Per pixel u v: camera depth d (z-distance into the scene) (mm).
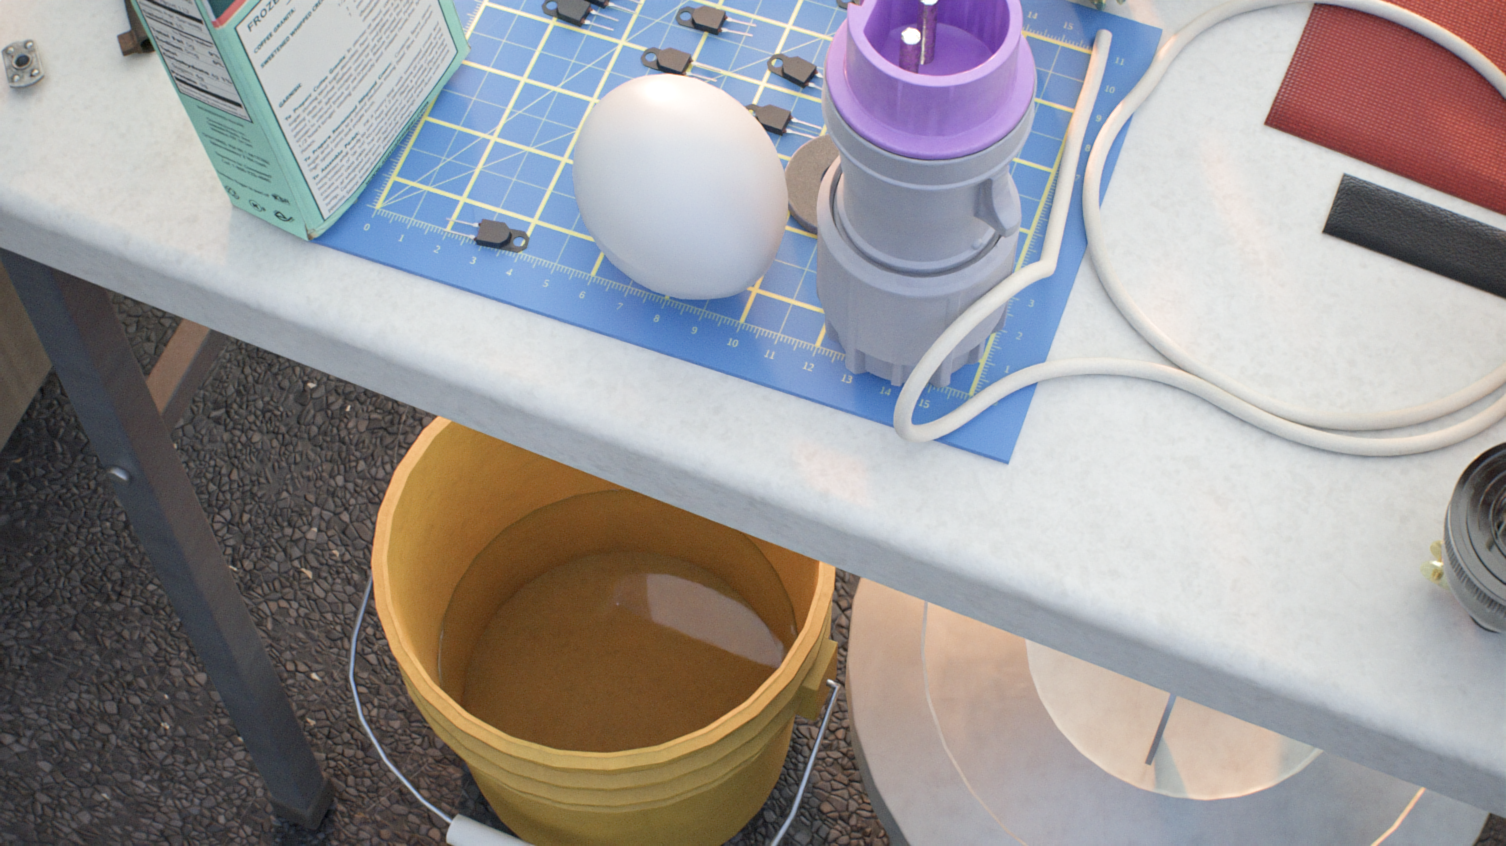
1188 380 806
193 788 1531
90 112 864
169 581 1221
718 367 812
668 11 878
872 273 744
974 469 798
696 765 1317
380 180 847
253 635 1307
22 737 1546
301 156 801
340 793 1529
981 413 804
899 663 1194
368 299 828
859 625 1213
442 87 857
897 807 1171
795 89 862
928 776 1169
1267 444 801
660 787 1337
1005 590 786
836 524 796
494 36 874
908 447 801
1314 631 771
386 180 847
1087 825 1147
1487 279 826
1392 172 847
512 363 817
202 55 759
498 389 815
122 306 1689
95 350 1020
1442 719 757
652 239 779
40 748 1543
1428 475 795
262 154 797
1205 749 1154
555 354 818
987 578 785
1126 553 784
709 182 774
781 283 827
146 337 1677
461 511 1442
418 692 1337
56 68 873
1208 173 848
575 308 823
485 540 1486
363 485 1625
